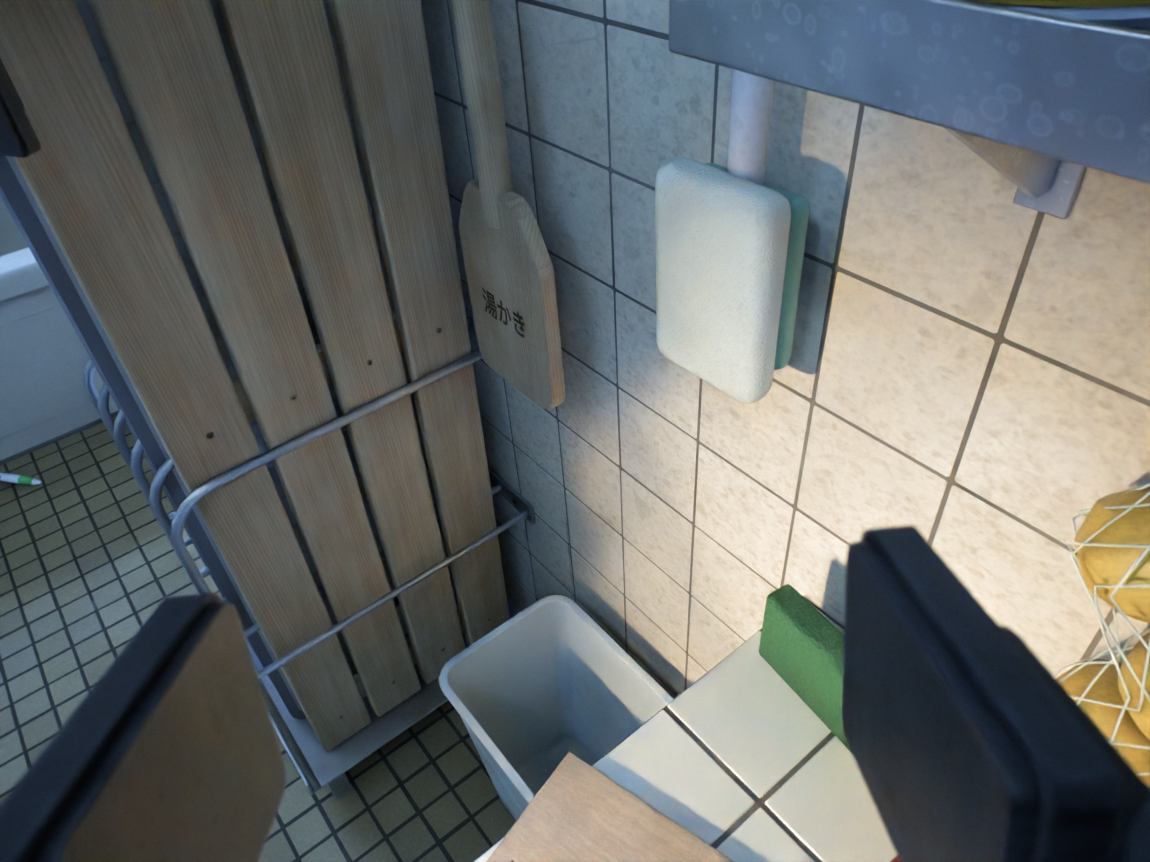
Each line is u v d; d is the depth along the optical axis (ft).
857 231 1.458
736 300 1.480
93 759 0.234
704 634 2.641
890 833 0.295
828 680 1.721
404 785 3.543
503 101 2.169
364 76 2.021
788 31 0.729
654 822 1.670
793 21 0.721
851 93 0.707
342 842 3.375
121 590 4.486
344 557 2.909
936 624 0.250
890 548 0.290
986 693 0.221
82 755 0.234
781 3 0.722
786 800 1.698
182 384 2.154
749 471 2.044
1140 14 0.640
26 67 1.588
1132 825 0.187
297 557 2.761
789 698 1.874
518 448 3.191
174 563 4.611
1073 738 0.202
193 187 1.905
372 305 2.404
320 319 2.319
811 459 1.836
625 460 2.535
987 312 1.327
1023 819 0.201
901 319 1.468
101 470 5.270
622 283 2.112
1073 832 0.197
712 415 2.061
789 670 1.854
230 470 2.380
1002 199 1.223
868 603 0.293
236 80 2.035
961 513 1.560
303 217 2.118
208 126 1.855
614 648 2.962
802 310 1.651
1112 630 1.411
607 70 1.794
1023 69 0.589
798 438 1.838
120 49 1.669
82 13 1.768
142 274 1.937
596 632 3.020
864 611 0.299
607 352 2.327
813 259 1.571
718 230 1.432
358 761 3.466
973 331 1.365
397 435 2.752
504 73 2.107
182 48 1.739
